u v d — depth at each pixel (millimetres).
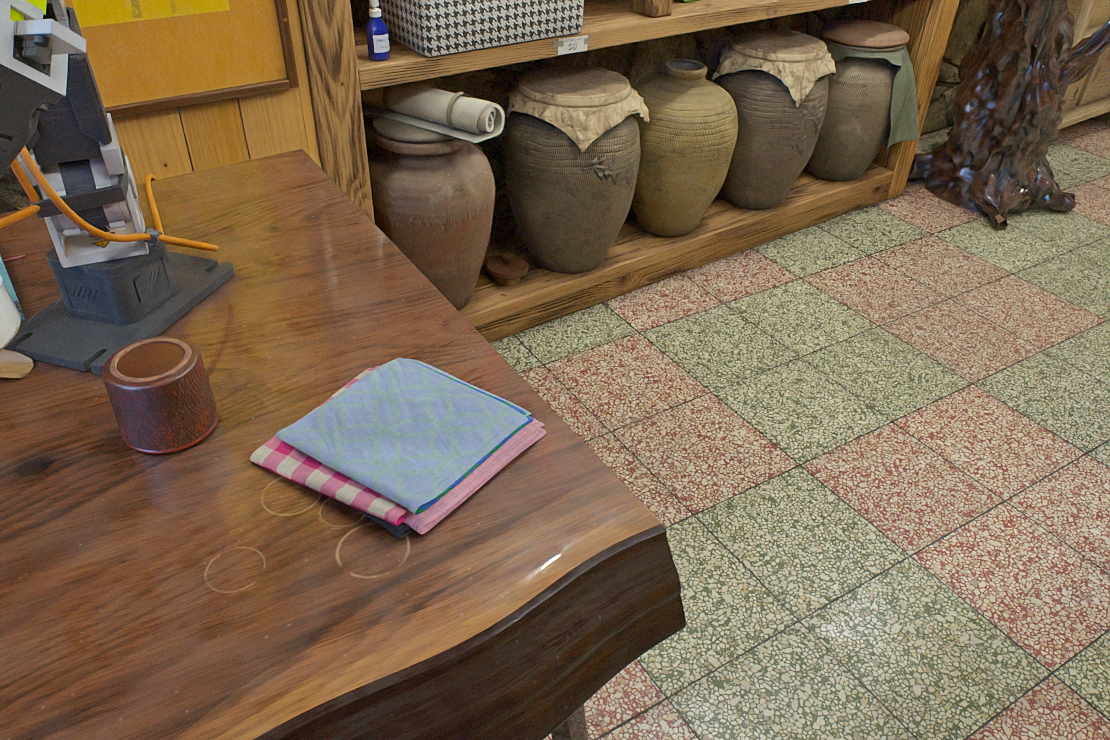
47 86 372
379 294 919
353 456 681
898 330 2290
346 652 554
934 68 2737
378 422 718
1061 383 2112
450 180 1829
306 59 1552
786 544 1649
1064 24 2569
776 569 1597
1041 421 1986
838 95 2602
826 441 1905
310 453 682
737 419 1959
